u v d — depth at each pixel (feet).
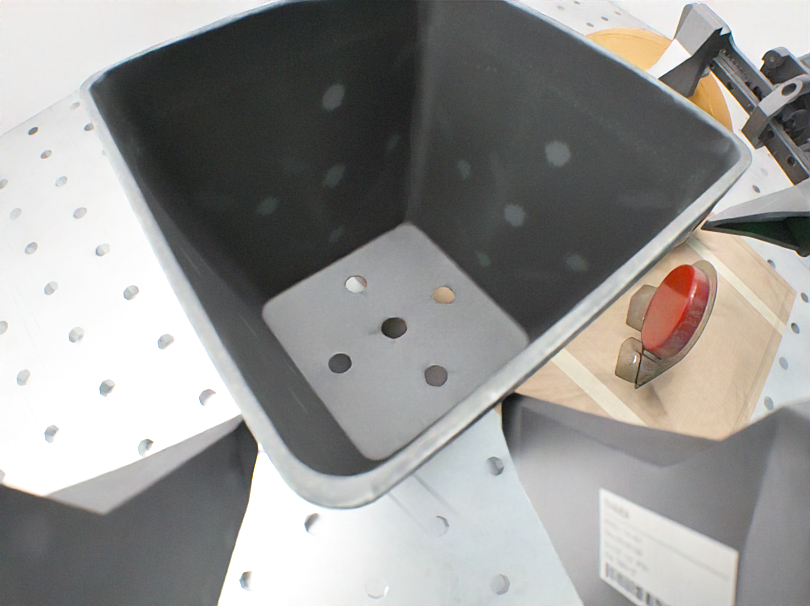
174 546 0.208
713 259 1.227
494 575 0.801
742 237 1.296
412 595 0.773
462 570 0.802
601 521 0.216
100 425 0.852
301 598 0.752
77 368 0.900
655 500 0.176
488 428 0.938
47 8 1.062
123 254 1.044
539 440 0.283
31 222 1.062
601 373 1.018
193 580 0.220
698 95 0.893
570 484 0.248
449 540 0.827
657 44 0.939
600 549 0.218
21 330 0.921
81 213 1.116
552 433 0.266
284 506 0.828
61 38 1.155
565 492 0.254
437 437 0.274
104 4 1.182
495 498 0.872
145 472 0.212
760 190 1.434
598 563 0.219
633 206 0.639
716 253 1.240
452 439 0.294
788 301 1.193
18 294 0.962
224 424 0.304
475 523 0.846
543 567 0.813
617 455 0.204
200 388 0.917
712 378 1.039
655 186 0.595
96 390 0.885
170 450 0.248
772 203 0.618
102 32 1.247
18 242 1.029
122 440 0.845
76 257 1.027
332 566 0.786
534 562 0.817
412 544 0.818
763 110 0.666
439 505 0.857
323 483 0.257
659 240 0.363
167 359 0.937
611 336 1.066
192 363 0.939
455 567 0.804
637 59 0.924
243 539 0.790
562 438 0.255
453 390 0.855
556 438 0.262
